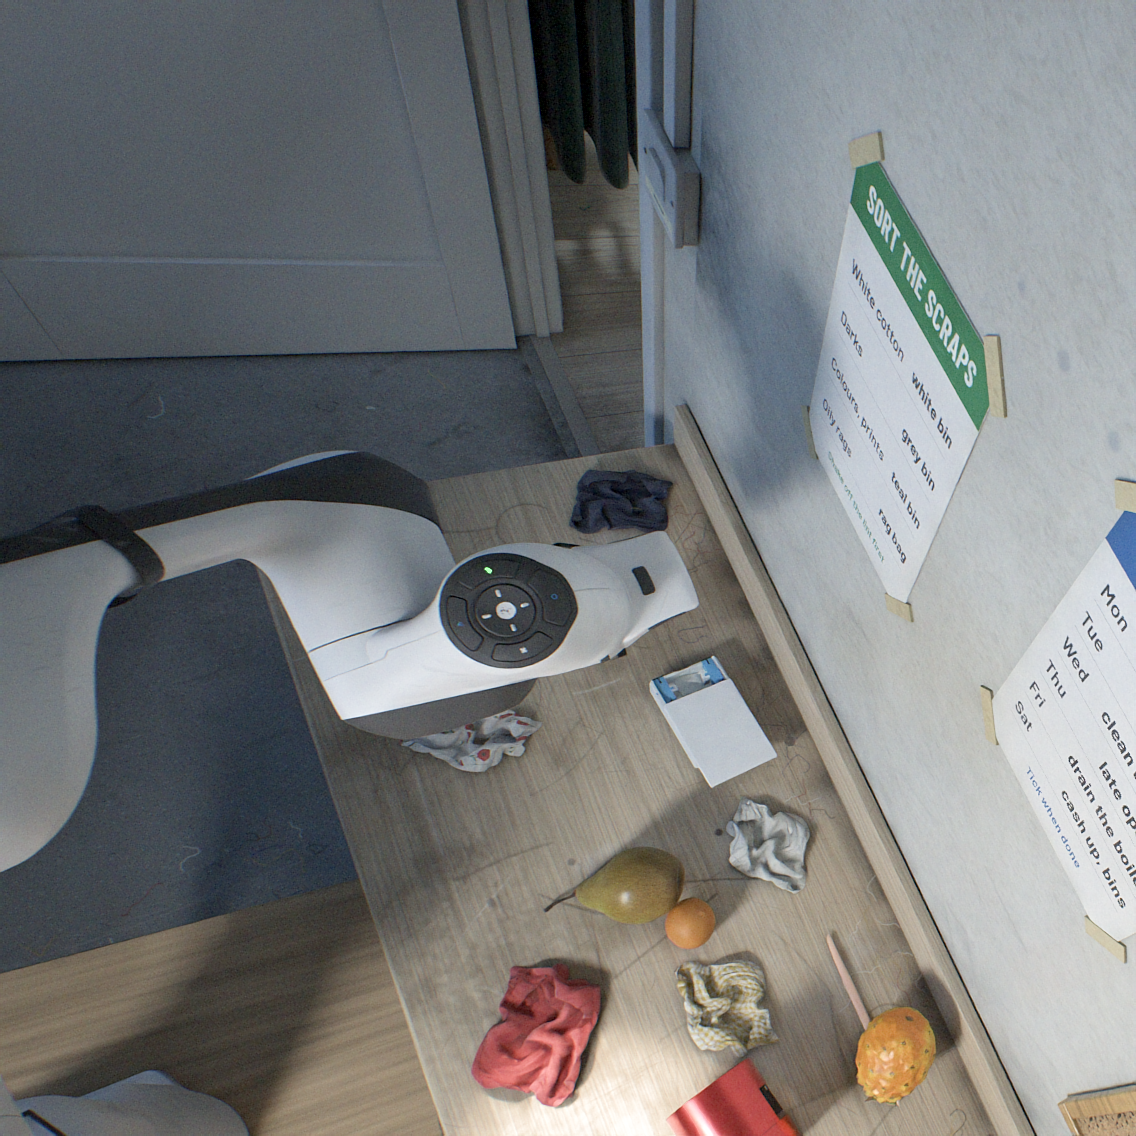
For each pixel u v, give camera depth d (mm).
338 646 557
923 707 855
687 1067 932
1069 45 448
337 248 1809
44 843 419
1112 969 711
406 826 928
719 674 1093
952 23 515
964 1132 1003
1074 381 525
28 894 1453
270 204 1693
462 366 2095
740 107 774
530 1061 879
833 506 882
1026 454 588
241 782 1616
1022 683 681
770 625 1118
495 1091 866
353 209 1756
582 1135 877
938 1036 1035
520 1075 872
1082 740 637
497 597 547
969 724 784
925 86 554
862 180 644
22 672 405
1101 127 448
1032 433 575
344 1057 924
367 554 557
